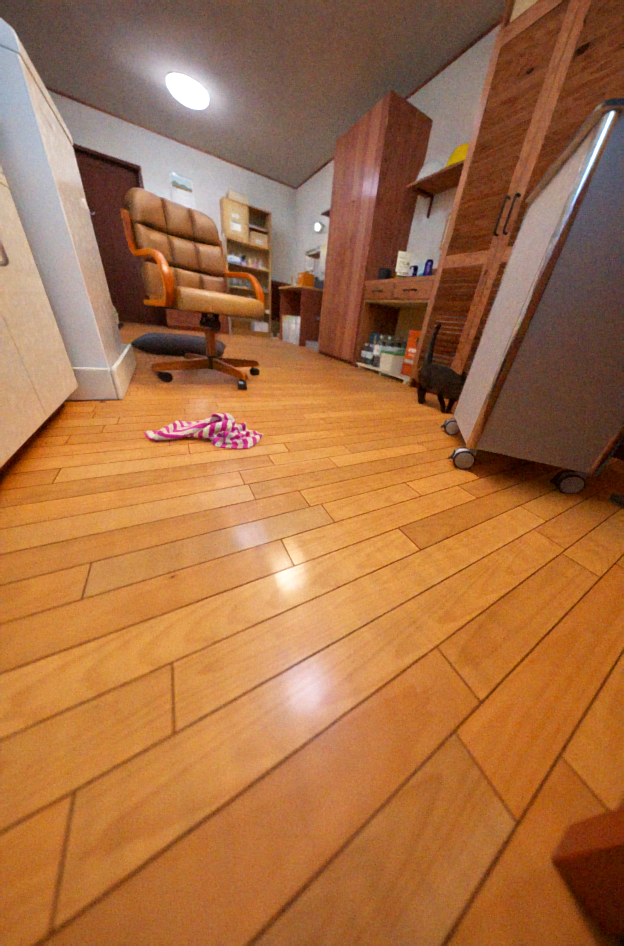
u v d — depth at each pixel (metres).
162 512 0.567
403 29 1.915
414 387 2.264
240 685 0.322
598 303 0.652
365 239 2.535
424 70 2.190
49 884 0.201
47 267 0.883
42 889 0.199
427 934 0.202
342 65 2.245
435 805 0.258
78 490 0.596
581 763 0.298
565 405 0.765
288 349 3.696
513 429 0.833
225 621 0.386
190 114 3.079
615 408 0.733
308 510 0.634
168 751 0.268
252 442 0.894
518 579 0.524
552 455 0.833
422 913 0.209
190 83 2.591
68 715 0.282
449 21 1.829
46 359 0.782
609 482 0.999
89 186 3.481
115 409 1.036
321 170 3.778
